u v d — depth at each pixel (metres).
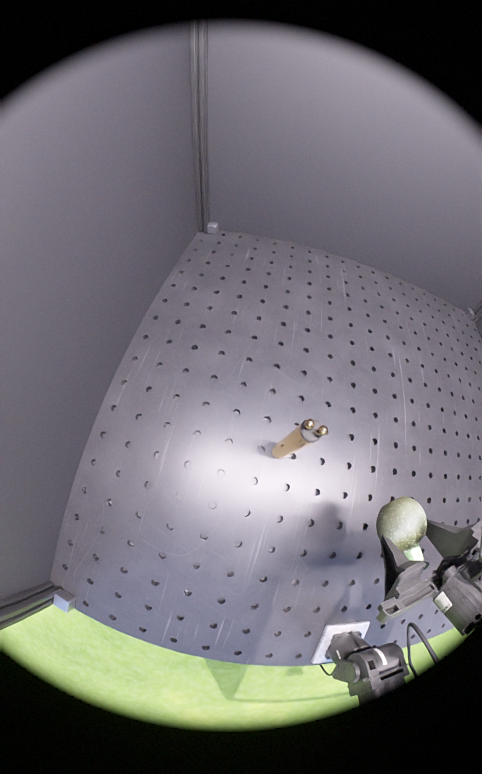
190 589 0.256
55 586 0.226
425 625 0.173
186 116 0.303
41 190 0.142
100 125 0.156
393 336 0.475
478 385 0.421
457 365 0.447
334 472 0.342
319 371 0.426
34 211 0.148
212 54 0.178
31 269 0.176
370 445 0.361
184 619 0.229
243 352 0.440
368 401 0.400
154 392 0.400
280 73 0.206
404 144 0.256
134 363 0.424
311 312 0.492
